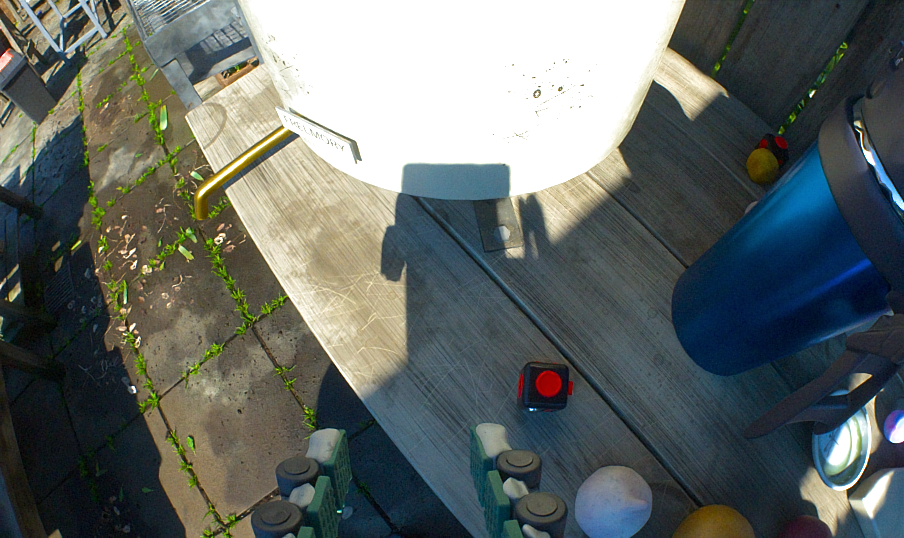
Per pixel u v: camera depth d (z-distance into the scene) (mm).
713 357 272
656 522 250
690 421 280
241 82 472
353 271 351
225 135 432
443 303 335
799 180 164
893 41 211
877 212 108
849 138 119
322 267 354
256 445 1027
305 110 265
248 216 381
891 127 96
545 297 332
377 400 305
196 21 477
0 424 682
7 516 537
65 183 1526
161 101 1676
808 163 157
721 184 372
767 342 214
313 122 273
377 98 218
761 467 254
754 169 355
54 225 1415
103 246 1322
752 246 207
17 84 1499
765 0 328
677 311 305
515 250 351
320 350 1137
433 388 307
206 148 426
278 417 1060
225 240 1306
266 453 1018
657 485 262
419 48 180
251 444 1029
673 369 299
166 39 464
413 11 160
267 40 219
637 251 344
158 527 913
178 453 1014
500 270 344
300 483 111
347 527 931
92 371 1124
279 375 1111
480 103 210
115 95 1769
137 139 1577
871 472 227
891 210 101
